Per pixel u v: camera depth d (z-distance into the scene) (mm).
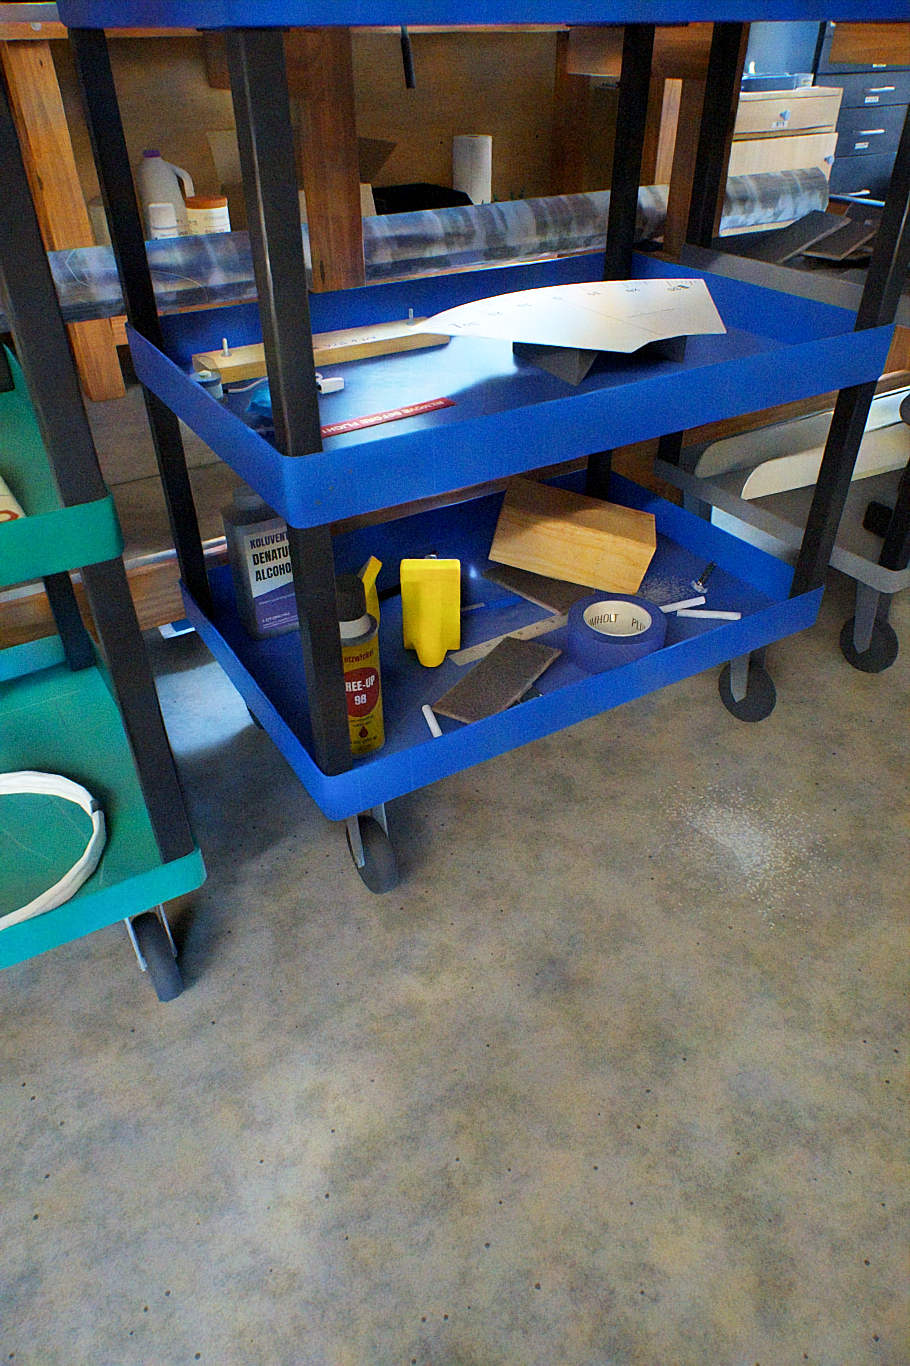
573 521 1179
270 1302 698
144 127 2666
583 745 1231
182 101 2683
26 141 2042
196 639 1451
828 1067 851
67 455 583
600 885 1032
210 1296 702
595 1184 767
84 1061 862
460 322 988
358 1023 892
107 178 888
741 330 1135
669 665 1055
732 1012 899
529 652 1066
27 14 965
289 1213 750
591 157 3386
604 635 1072
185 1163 784
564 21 616
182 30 2027
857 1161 781
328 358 1034
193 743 1241
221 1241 733
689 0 654
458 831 1102
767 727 1259
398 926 987
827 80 3253
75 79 2525
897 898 1013
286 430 665
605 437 824
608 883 1034
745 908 1003
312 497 698
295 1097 831
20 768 961
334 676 806
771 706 1220
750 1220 743
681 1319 687
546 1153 788
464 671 1098
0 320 1060
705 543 1312
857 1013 896
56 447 577
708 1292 701
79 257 1090
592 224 1409
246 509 1067
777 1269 714
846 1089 833
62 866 849
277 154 568
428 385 977
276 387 654
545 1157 785
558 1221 744
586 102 3160
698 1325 684
